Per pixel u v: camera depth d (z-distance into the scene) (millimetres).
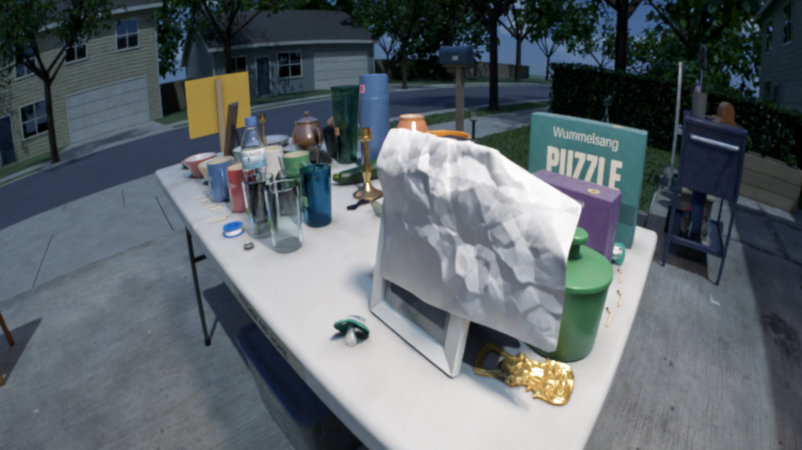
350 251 678
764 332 1340
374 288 499
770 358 1166
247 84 2136
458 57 4679
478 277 351
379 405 361
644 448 1007
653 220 2854
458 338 383
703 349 1368
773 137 4124
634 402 1203
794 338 1213
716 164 1723
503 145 5542
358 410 358
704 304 1683
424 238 401
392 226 449
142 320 1704
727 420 979
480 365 405
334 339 457
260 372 1052
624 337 429
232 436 1146
